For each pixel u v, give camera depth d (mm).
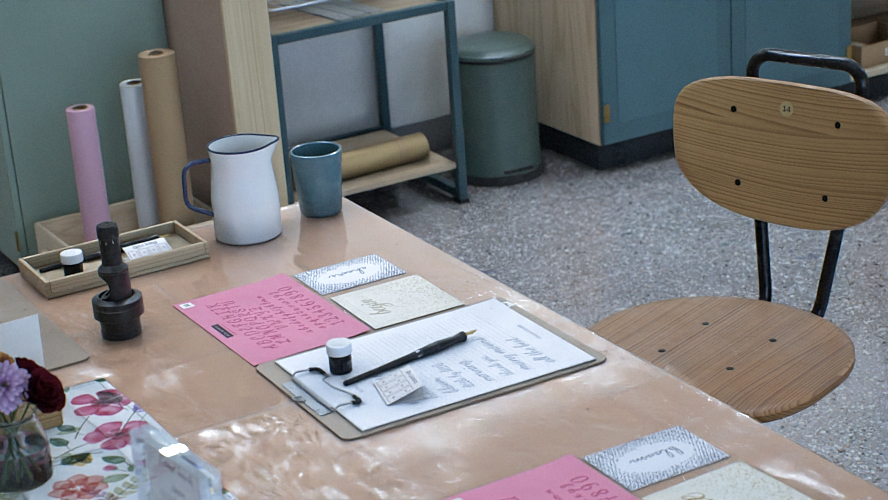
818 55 2790
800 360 2687
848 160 2728
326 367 2149
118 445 2003
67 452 1996
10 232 4484
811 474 1838
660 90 5094
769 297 2936
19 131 4360
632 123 5077
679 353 2741
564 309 4229
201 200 4555
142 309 2284
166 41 4489
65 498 1896
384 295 2356
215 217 2579
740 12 5166
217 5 4164
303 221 2650
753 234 4598
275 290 2400
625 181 5046
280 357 2196
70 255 2458
